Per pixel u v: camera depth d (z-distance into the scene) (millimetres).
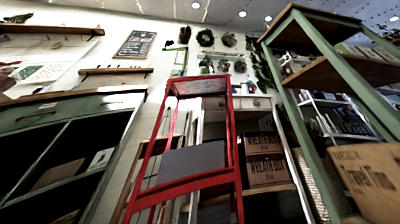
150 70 1999
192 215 1110
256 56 2760
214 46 2808
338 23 886
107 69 1861
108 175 1232
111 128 1570
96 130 1544
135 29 2534
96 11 2632
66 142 1360
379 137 967
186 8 2890
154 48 2370
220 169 860
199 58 2478
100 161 1265
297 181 1390
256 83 2320
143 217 1352
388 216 490
